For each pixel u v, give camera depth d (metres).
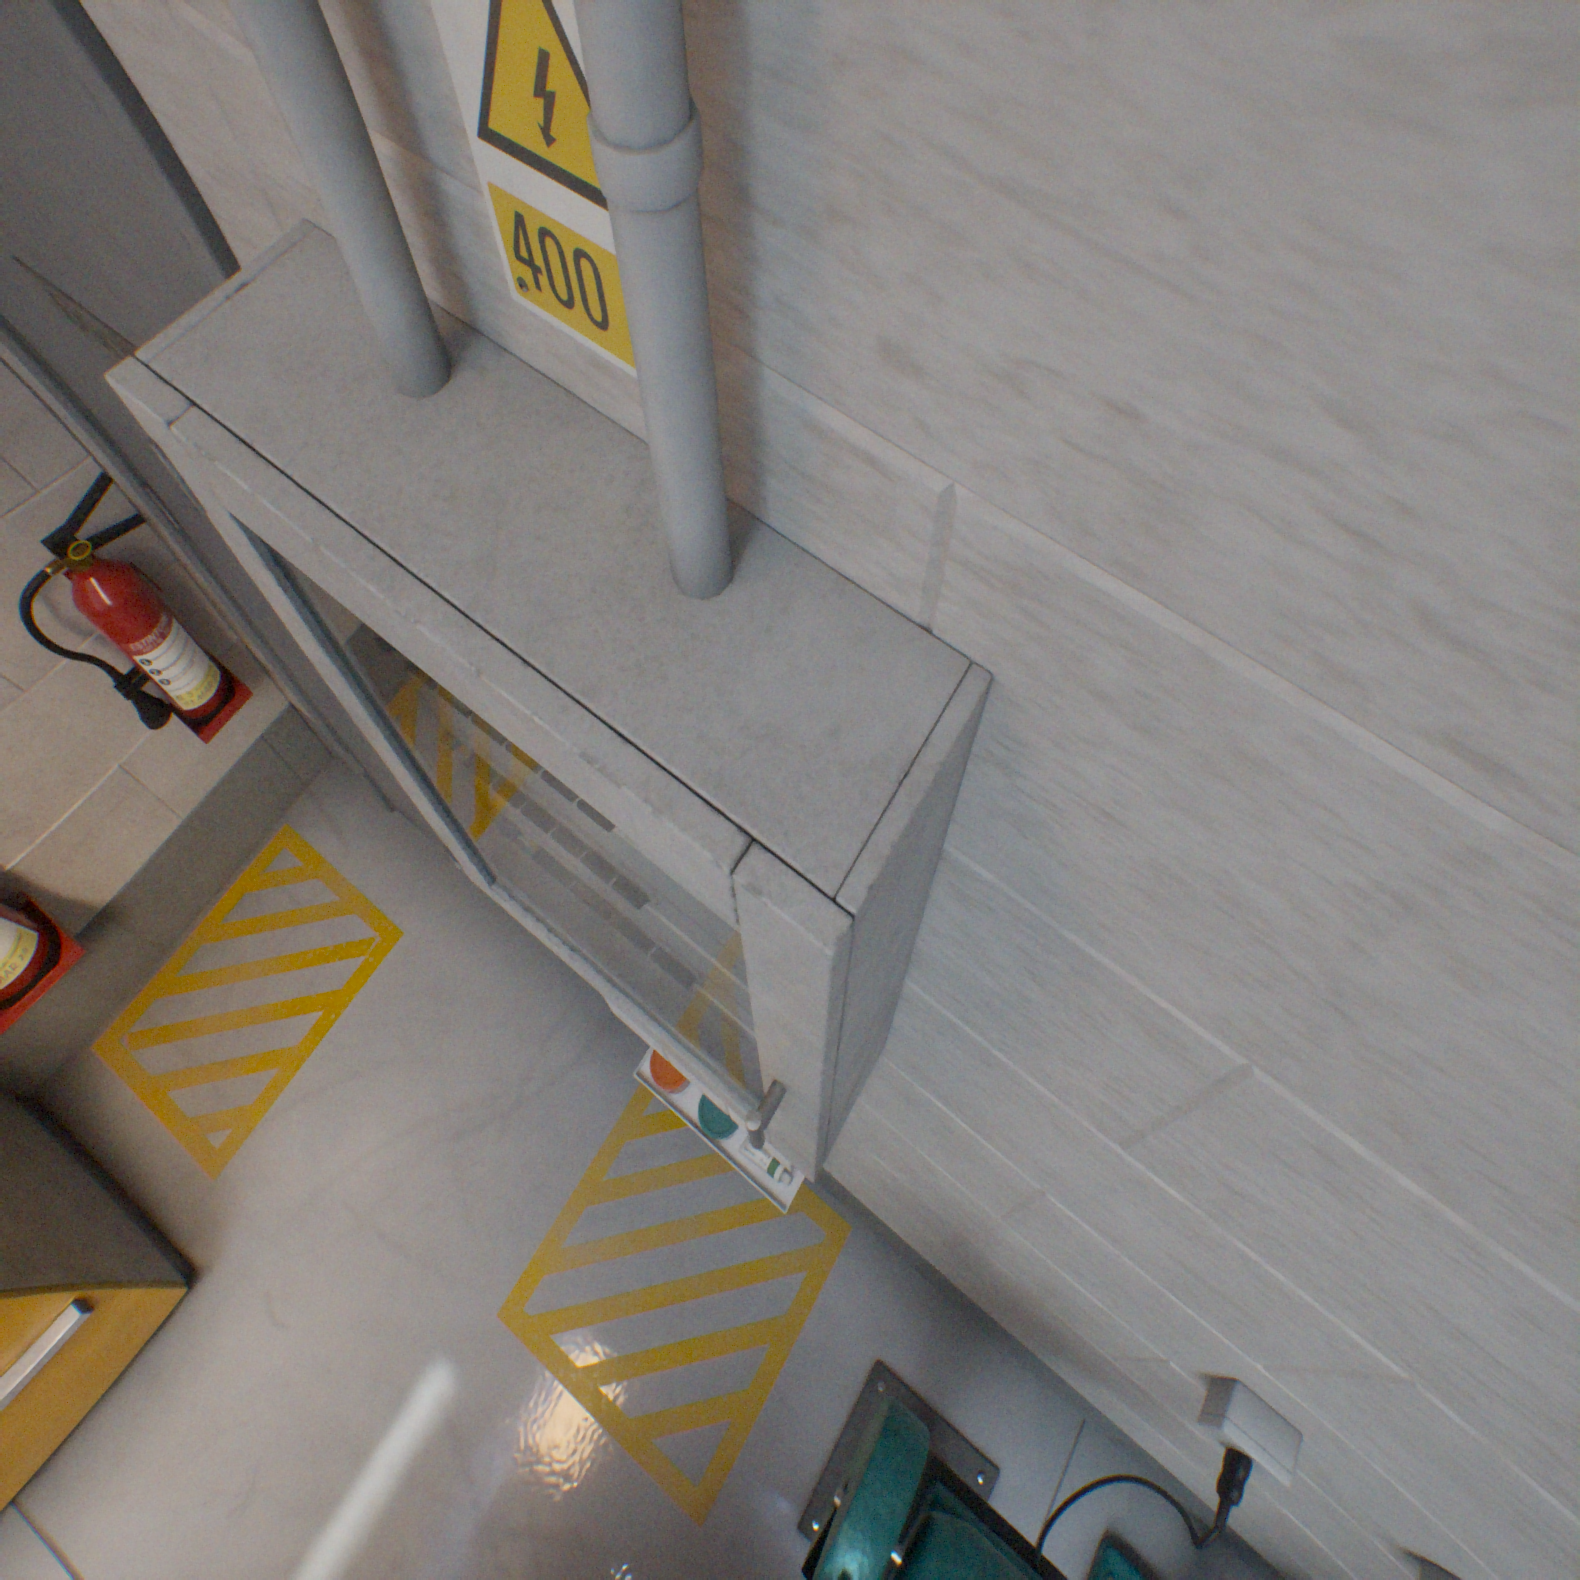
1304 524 0.280
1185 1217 0.748
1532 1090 0.385
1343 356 0.241
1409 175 0.208
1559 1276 0.467
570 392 0.497
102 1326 1.800
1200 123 0.226
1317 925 0.401
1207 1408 1.011
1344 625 0.294
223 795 2.303
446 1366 1.988
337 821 2.509
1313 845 0.370
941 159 0.276
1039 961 0.602
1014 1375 1.987
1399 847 0.341
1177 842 0.425
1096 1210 0.890
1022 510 0.348
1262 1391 0.948
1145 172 0.242
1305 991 0.439
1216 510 0.296
